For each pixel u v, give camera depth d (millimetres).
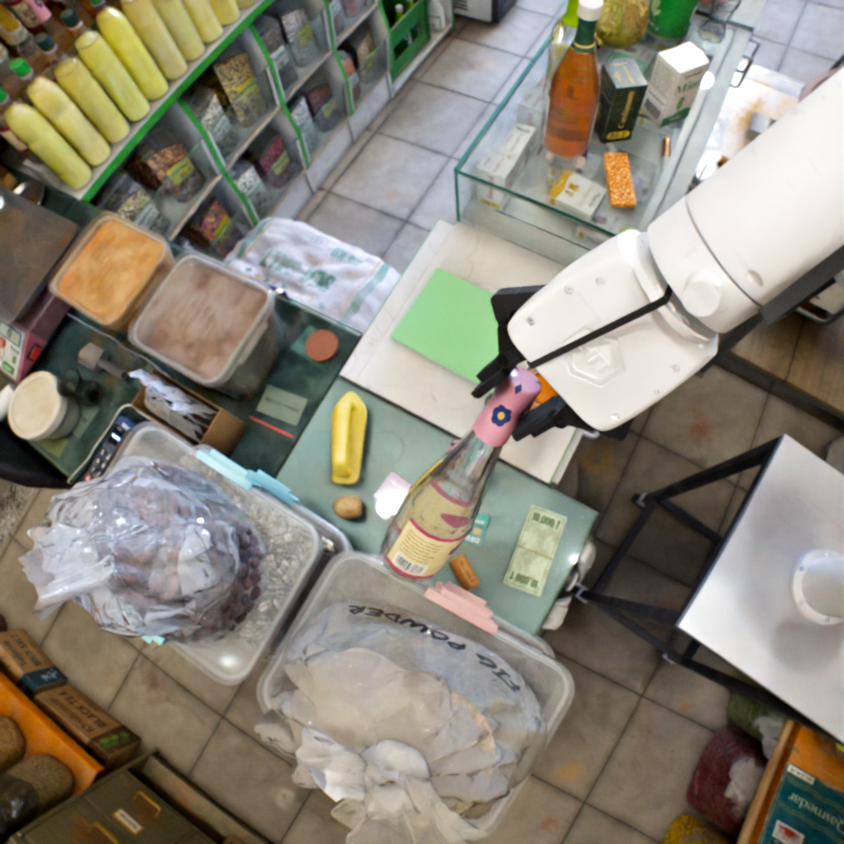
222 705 1668
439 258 1033
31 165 1168
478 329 969
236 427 932
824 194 191
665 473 1758
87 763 1369
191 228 1940
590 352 313
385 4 2317
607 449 1804
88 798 1260
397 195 2196
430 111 2329
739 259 226
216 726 1647
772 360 1609
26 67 960
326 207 2214
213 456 631
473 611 552
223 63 1459
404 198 2187
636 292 277
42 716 1436
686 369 288
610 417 333
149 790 1417
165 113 1433
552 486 945
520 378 404
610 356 308
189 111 1382
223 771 1599
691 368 286
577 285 295
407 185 2207
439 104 2338
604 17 888
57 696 1606
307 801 1550
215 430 871
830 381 1567
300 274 1637
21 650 1689
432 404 948
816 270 207
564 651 1626
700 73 792
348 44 2157
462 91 2353
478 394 400
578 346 311
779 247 213
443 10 2332
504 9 2414
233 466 625
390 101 2374
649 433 1804
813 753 1129
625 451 1795
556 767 1516
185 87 1307
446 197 2169
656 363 294
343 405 876
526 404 404
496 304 357
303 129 1949
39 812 1227
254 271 1664
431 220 2141
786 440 841
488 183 892
